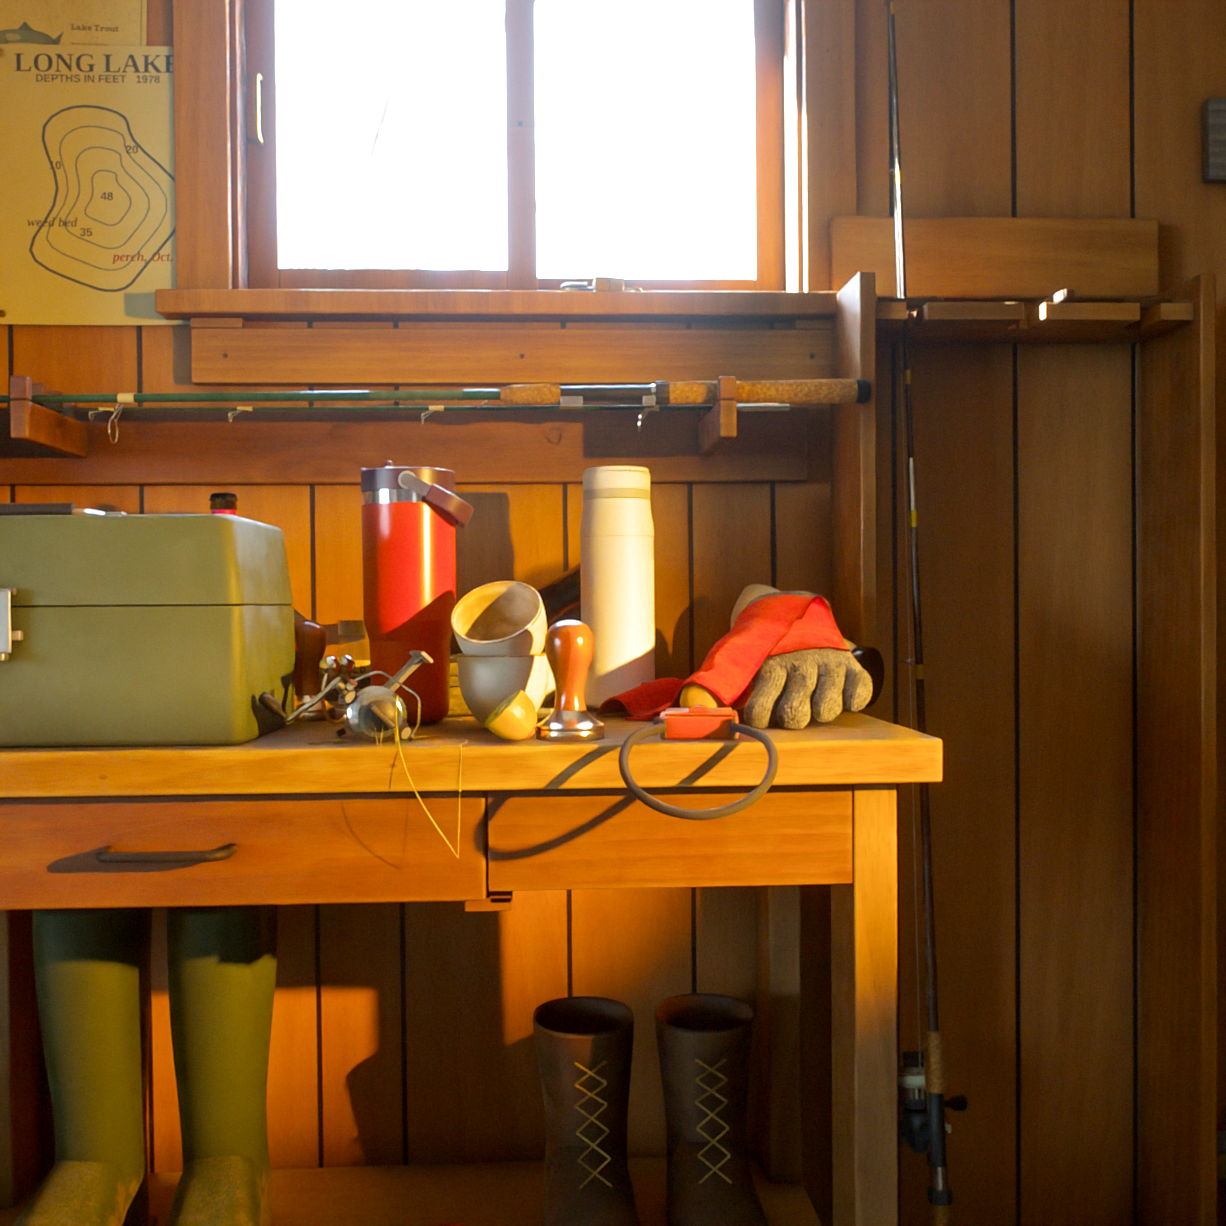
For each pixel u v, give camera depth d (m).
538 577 1.554
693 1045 1.304
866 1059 1.079
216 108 1.513
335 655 1.541
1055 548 1.589
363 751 1.024
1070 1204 1.597
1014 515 1.586
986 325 1.473
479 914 1.553
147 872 1.045
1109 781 1.595
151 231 1.519
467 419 1.523
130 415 1.502
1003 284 1.554
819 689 1.176
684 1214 1.241
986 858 1.587
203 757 1.017
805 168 1.554
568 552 1.555
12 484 1.503
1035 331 1.508
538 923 1.557
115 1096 1.291
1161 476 1.531
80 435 1.474
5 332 1.516
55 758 1.011
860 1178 1.080
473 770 1.029
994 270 1.553
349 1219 1.397
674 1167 1.312
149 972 1.343
